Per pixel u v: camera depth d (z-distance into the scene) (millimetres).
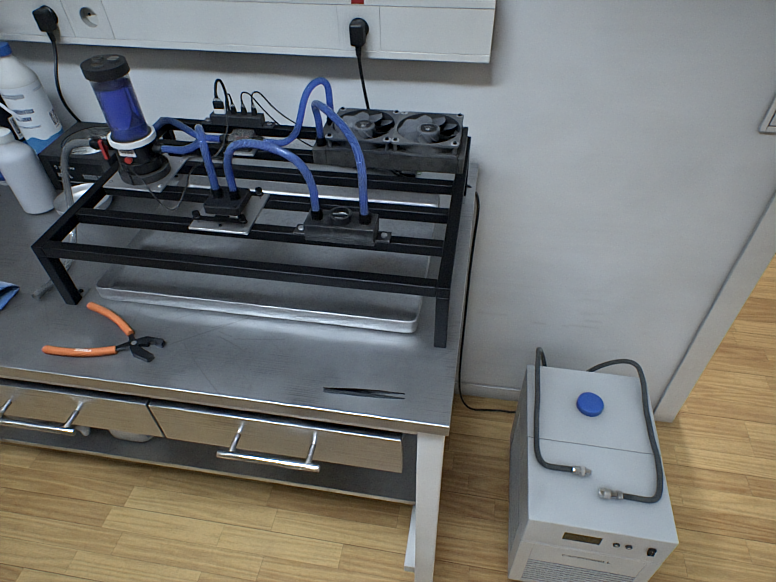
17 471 1721
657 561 1197
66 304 957
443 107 1187
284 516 1593
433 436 808
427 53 1054
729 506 1583
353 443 862
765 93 1059
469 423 1797
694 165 1181
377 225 856
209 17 1080
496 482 1650
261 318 921
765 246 1274
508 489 1633
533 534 1215
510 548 1428
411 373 830
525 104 1152
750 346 1998
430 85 1159
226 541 1547
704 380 1896
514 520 1409
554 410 1359
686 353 1558
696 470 1663
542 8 1022
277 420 865
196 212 880
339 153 998
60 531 1582
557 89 1119
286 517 1591
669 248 1336
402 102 1195
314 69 1179
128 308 946
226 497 1639
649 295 1447
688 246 1323
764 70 1032
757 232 1252
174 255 842
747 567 1466
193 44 1123
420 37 1036
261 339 887
